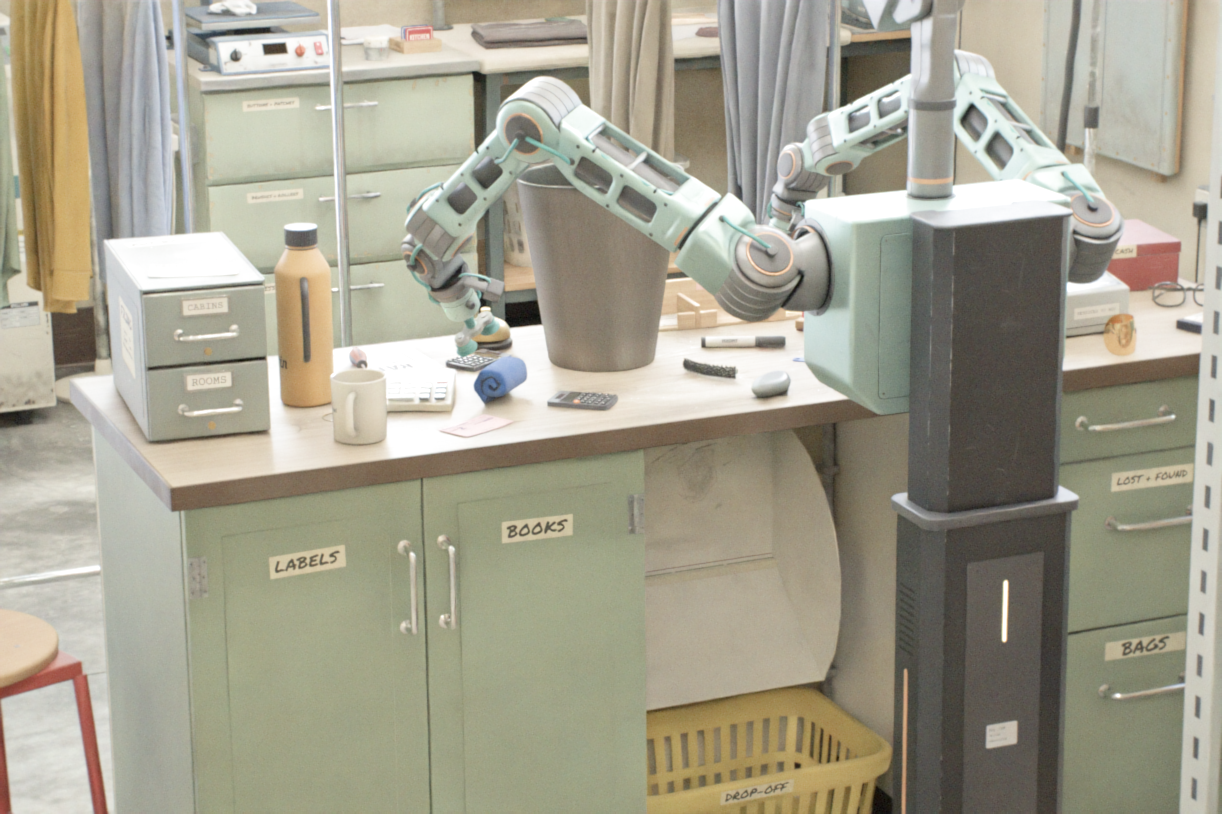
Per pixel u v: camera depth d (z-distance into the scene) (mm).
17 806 5124
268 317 7532
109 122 5667
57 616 6057
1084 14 7345
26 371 7375
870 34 7991
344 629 4055
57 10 5368
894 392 3788
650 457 4802
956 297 3652
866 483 4814
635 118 5955
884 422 4728
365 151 7520
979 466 3731
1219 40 2335
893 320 3759
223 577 3963
